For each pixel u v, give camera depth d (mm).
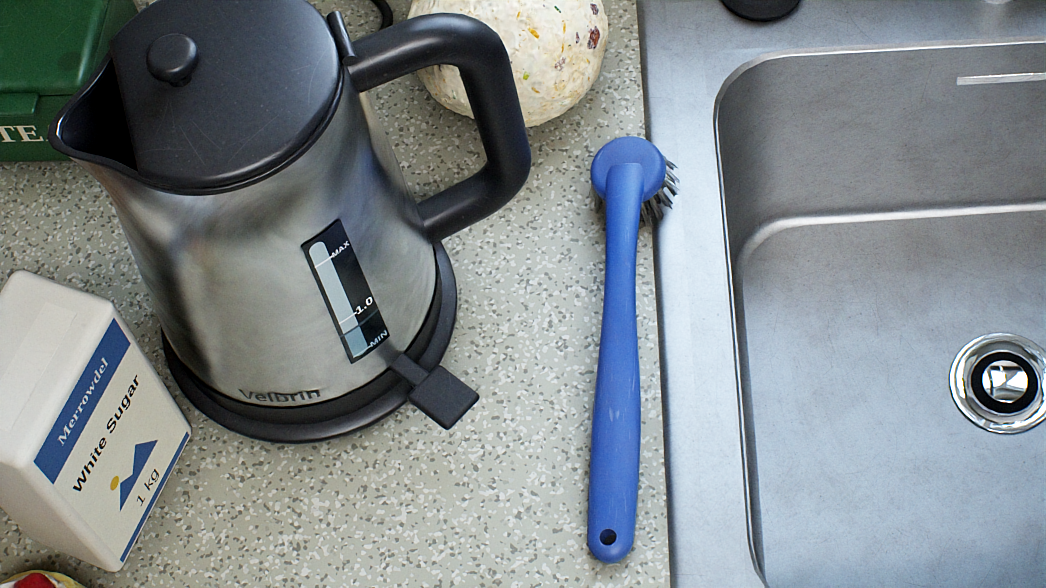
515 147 810
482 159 946
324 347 788
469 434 847
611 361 832
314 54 711
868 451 990
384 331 808
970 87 981
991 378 1003
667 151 929
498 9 877
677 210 906
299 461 849
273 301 749
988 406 996
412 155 954
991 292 1042
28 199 970
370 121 745
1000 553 939
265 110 694
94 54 931
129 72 719
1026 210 1074
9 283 756
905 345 1029
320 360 795
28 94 916
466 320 886
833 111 1004
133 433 795
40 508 754
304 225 718
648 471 822
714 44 971
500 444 841
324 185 714
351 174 727
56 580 774
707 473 814
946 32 955
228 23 724
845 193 1072
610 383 827
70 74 911
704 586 780
